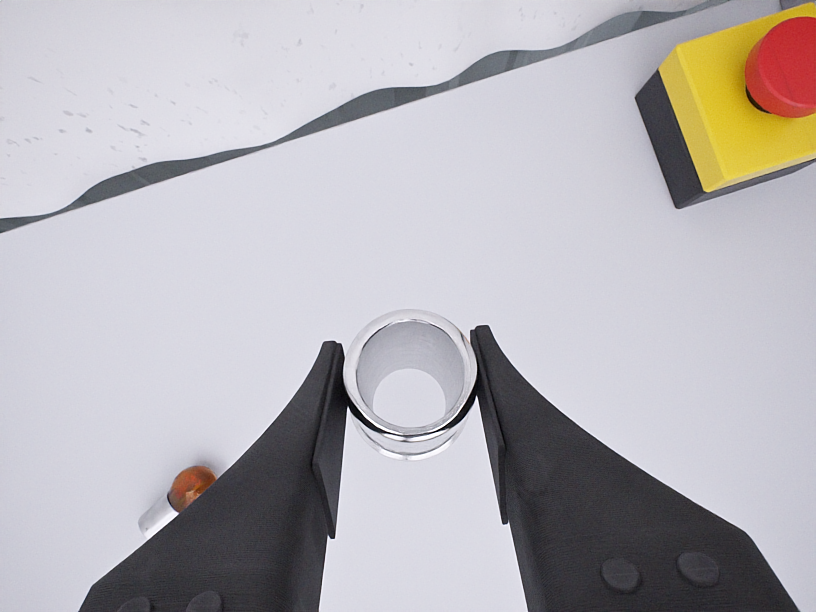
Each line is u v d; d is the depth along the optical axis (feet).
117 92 0.821
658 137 1.033
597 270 1.052
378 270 1.062
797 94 0.805
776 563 1.001
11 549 1.038
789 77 0.807
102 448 1.049
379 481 1.031
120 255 1.077
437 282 1.058
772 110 0.835
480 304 1.052
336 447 0.379
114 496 1.041
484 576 1.012
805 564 1.000
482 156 1.075
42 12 0.636
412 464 1.032
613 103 1.077
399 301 1.057
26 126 0.859
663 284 1.046
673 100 0.953
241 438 1.043
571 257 1.055
